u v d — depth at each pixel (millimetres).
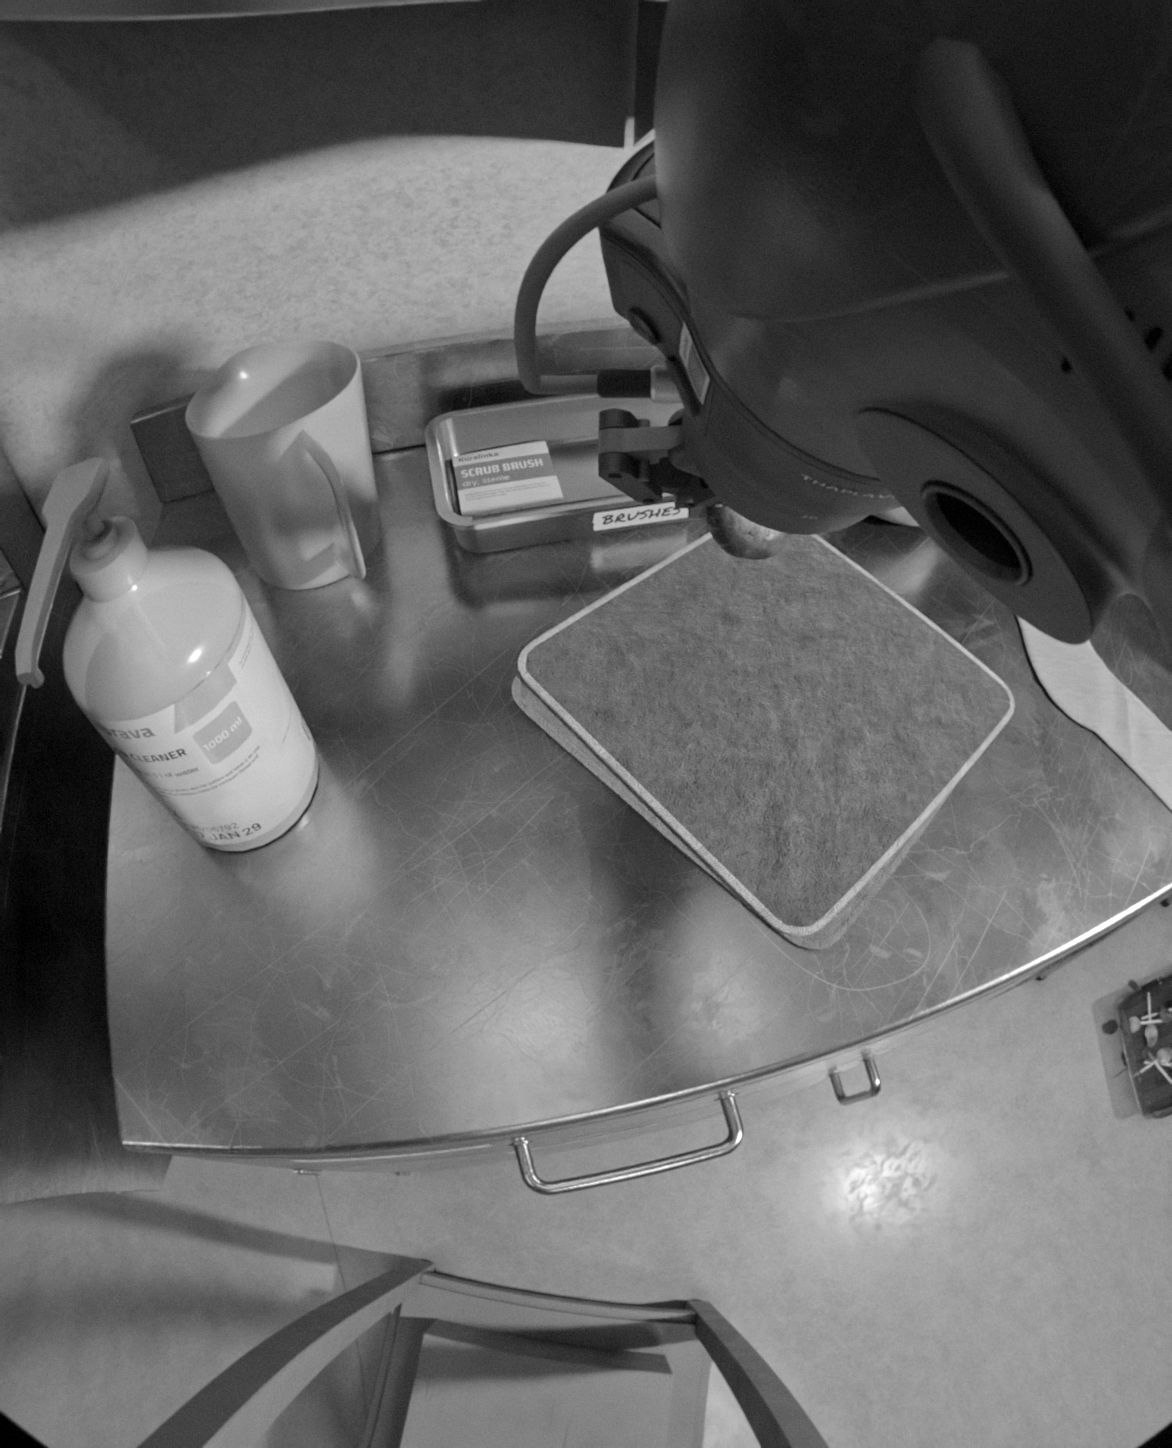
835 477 146
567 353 543
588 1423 610
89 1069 439
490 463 553
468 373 538
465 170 419
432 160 405
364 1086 315
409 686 447
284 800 372
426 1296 773
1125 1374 783
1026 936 357
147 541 605
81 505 219
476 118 384
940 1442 744
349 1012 336
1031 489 80
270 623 475
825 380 95
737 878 377
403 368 520
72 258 369
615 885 379
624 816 401
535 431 566
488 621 476
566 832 395
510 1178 1017
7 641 469
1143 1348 799
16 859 430
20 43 282
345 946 356
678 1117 565
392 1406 674
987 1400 768
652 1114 395
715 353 131
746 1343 613
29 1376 765
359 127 367
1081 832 392
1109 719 438
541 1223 972
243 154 357
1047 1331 812
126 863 373
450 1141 304
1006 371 61
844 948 359
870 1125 1057
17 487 487
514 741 427
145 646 267
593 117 400
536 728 432
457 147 401
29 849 453
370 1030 332
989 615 490
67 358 429
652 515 512
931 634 471
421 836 392
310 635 469
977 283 51
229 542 521
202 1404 314
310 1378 415
